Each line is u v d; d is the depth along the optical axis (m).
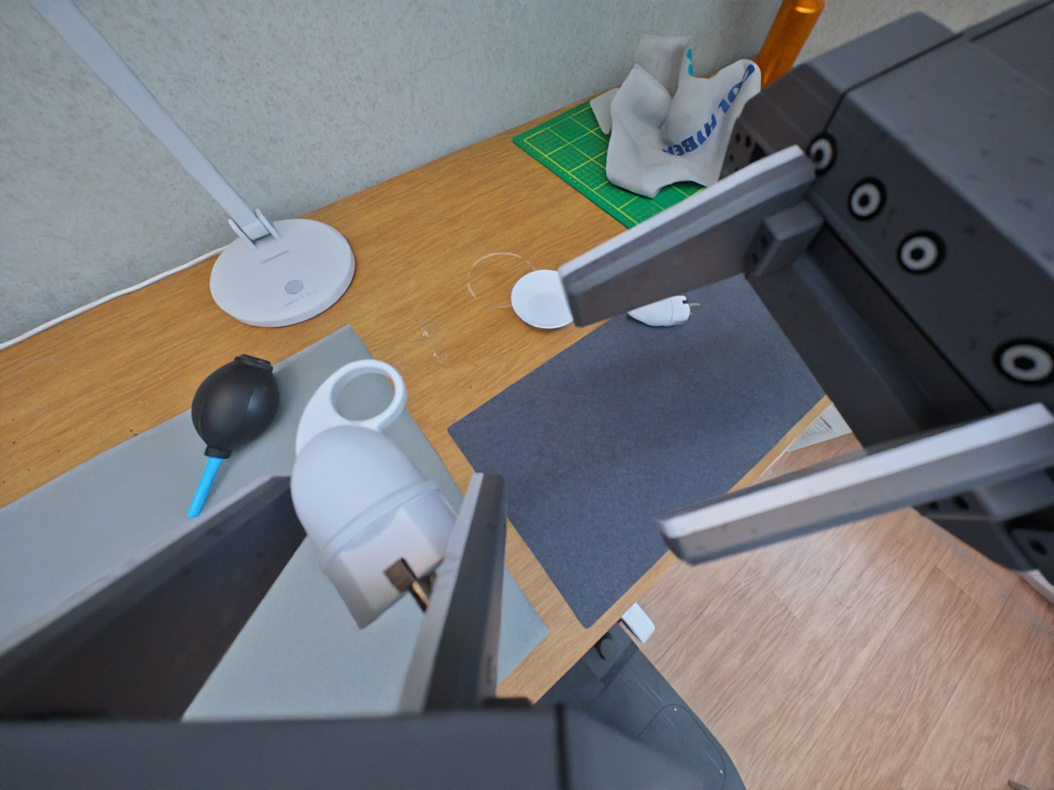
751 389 0.350
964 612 0.945
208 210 0.381
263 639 0.251
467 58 0.427
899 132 0.056
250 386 0.278
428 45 0.393
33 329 0.343
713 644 0.894
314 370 0.340
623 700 0.706
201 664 0.062
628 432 0.323
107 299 0.363
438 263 0.404
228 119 0.337
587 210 0.450
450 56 0.414
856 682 0.872
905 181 0.057
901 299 0.065
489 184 0.463
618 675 0.722
